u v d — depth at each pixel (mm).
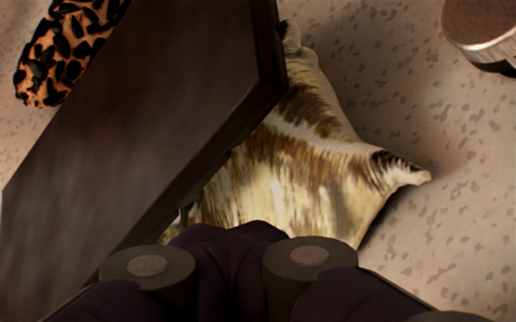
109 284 224
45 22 462
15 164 475
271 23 307
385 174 323
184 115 324
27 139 478
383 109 353
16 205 433
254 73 293
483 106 329
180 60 337
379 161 324
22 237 416
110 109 375
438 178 327
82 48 458
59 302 367
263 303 231
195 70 326
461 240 312
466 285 305
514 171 311
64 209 387
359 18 379
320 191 333
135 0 383
